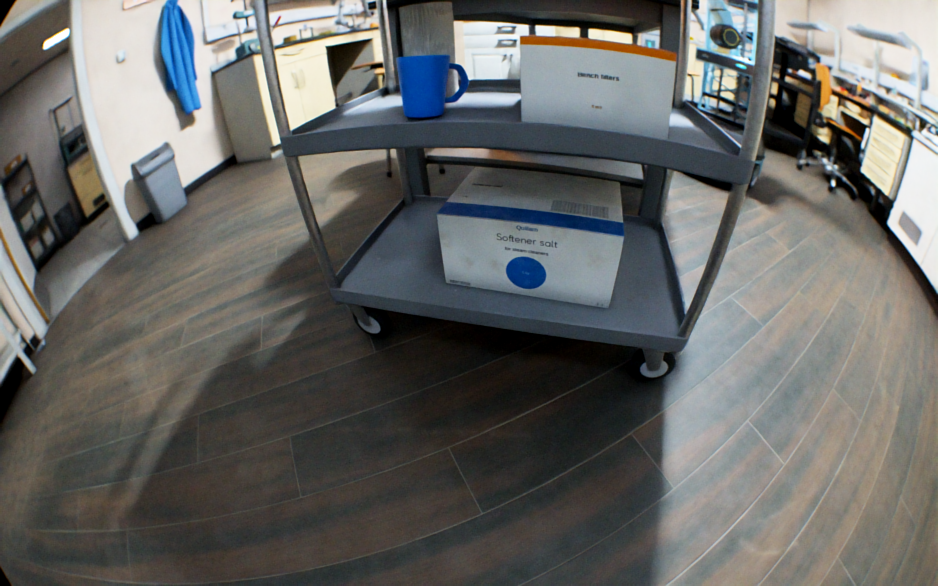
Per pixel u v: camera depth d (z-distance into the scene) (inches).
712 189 57.58
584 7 26.16
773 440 21.88
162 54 49.26
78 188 80.80
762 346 29.65
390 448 25.44
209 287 42.40
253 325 36.11
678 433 24.42
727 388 26.76
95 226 86.20
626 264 31.20
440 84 20.11
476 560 18.83
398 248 34.80
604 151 16.46
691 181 59.88
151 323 37.12
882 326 28.03
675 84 27.90
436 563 18.69
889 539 8.84
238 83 71.78
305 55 81.41
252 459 23.89
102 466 19.33
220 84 73.23
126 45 38.19
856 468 16.53
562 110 18.04
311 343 33.85
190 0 49.40
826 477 17.43
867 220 53.38
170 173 63.69
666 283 28.99
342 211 54.98
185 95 62.54
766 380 26.55
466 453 25.04
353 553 18.93
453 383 29.90
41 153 56.91
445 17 20.88
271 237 51.08
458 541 19.91
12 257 24.23
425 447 25.50
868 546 10.08
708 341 31.08
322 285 40.78
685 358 29.90
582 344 32.25
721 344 30.59
